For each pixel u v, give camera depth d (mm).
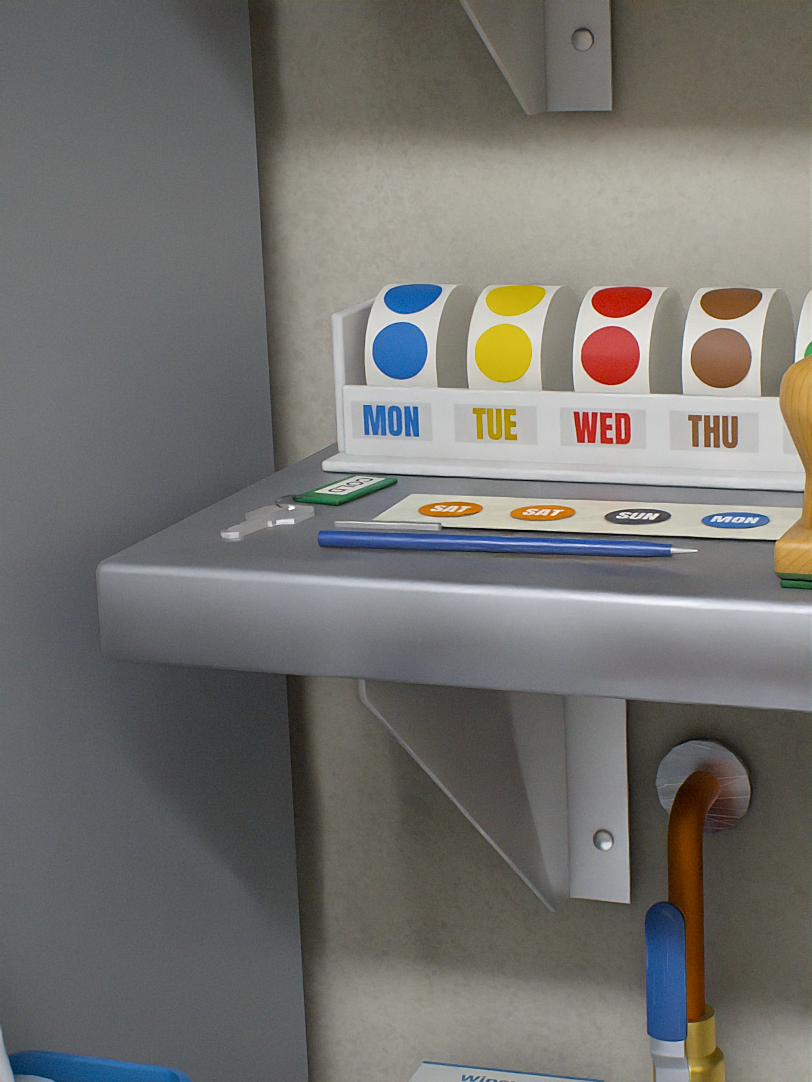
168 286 1046
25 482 946
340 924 1238
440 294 1070
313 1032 1258
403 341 1063
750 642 839
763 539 911
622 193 1099
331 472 1060
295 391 1179
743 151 1075
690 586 856
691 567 881
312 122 1145
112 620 929
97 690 1006
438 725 1004
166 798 1067
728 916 1160
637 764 1159
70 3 960
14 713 947
